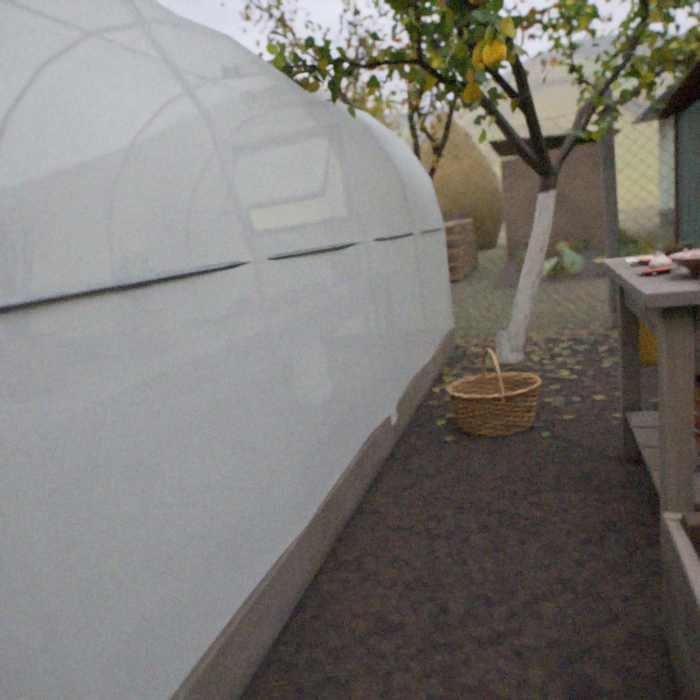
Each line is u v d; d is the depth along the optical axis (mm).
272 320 1342
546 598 1258
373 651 1177
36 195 777
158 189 1026
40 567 713
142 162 1003
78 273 812
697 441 1335
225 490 1138
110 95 970
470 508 1704
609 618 1169
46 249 772
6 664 658
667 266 1332
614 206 3562
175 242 1036
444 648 1156
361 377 1996
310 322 1591
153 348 953
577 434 2133
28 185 768
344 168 2056
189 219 1090
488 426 2215
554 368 3047
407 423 2518
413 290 2856
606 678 1024
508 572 1370
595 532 1482
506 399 2159
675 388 1123
